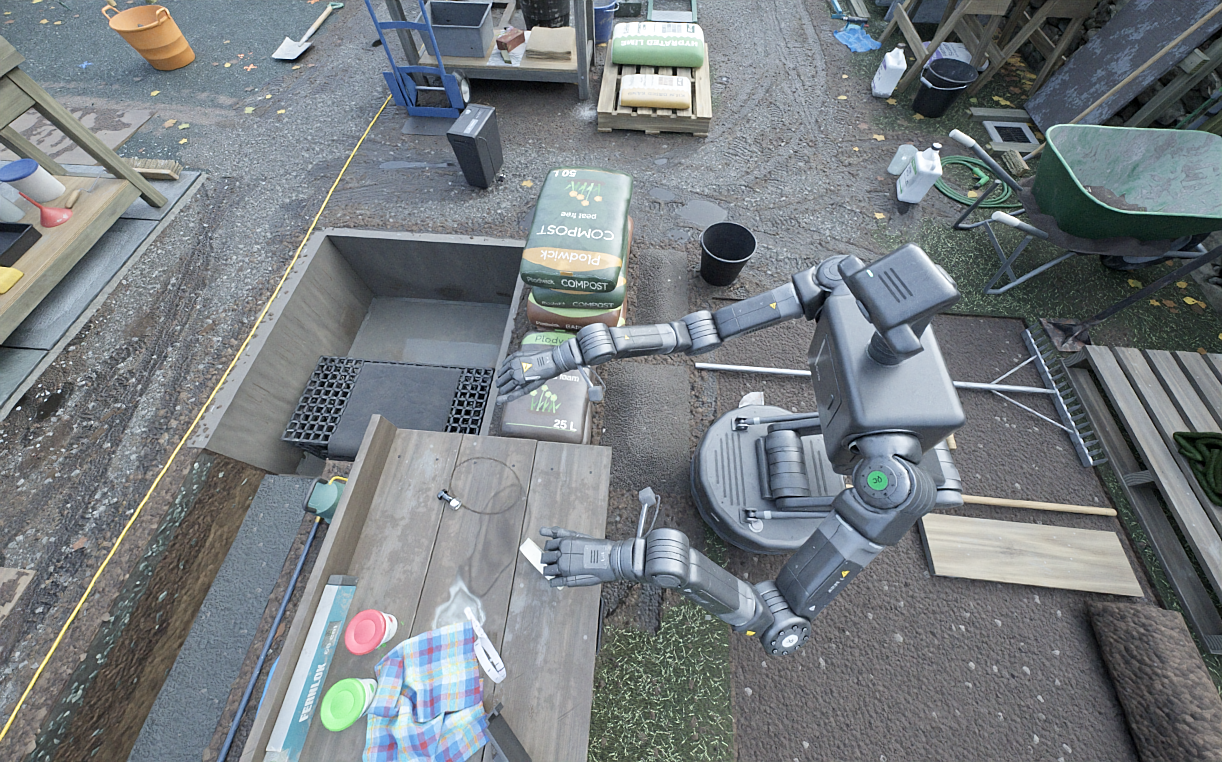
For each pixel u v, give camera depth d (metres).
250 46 3.535
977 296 2.235
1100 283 2.279
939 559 1.591
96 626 1.505
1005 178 2.122
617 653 1.467
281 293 2.244
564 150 2.846
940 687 1.435
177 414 1.907
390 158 2.805
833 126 2.979
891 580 1.594
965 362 2.058
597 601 0.853
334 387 2.252
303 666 0.746
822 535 0.742
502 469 0.985
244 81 3.269
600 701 1.402
